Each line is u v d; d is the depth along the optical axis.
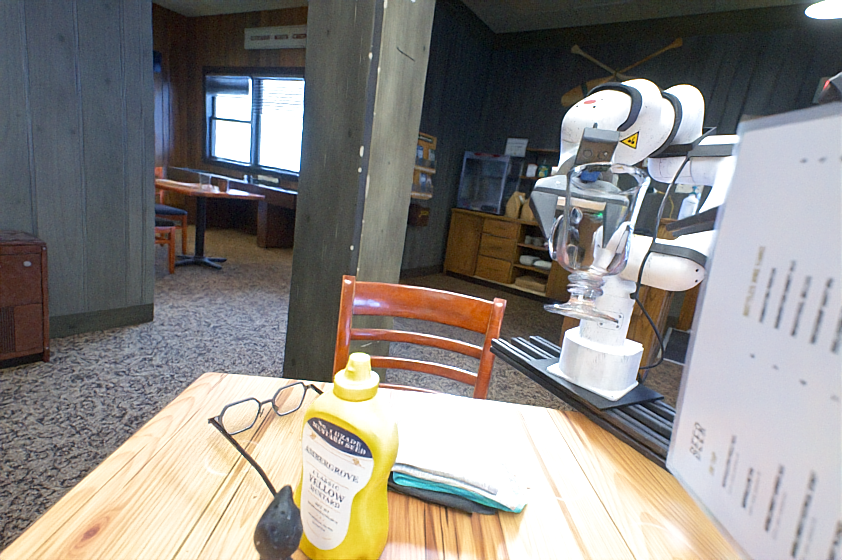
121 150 2.370
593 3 4.244
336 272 1.327
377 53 1.197
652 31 4.404
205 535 0.405
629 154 0.659
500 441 0.616
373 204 1.316
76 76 2.162
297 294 1.439
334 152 1.281
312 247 1.376
